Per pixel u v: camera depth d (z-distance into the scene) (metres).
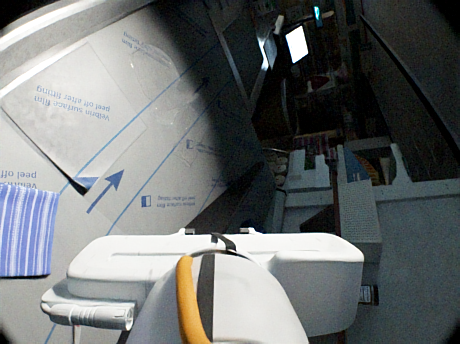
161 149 0.720
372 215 1.042
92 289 0.125
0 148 0.381
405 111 6.027
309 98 8.288
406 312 0.887
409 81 4.338
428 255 1.000
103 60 0.552
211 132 0.927
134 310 0.122
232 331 0.064
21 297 0.381
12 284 0.371
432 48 3.547
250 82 1.264
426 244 1.037
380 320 0.912
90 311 0.112
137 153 0.649
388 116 8.228
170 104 0.745
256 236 0.193
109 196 0.583
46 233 0.434
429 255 0.998
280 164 1.836
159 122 0.711
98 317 0.110
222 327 0.065
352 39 9.479
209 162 0.921
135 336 0.074
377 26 7.171
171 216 0.762
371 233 0.990
